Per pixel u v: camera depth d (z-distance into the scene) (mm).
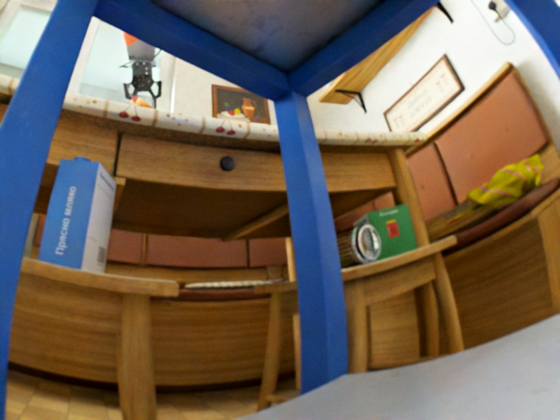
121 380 273
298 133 396
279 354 358
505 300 214
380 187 599
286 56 453
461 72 963
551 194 336
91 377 503
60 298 247
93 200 369
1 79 519
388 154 673
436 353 224
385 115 1309
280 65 466
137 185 562
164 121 555
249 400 425
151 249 1173
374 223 458
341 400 75
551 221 256
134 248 1160
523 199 334
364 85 1517
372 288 322
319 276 250
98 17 363
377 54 1361
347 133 621
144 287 257
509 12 789
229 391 526
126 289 251
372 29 377
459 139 824
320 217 307
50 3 2330
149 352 212
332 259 269
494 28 847
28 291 242
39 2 2308
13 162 181
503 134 649
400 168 625
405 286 320
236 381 575
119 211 715
